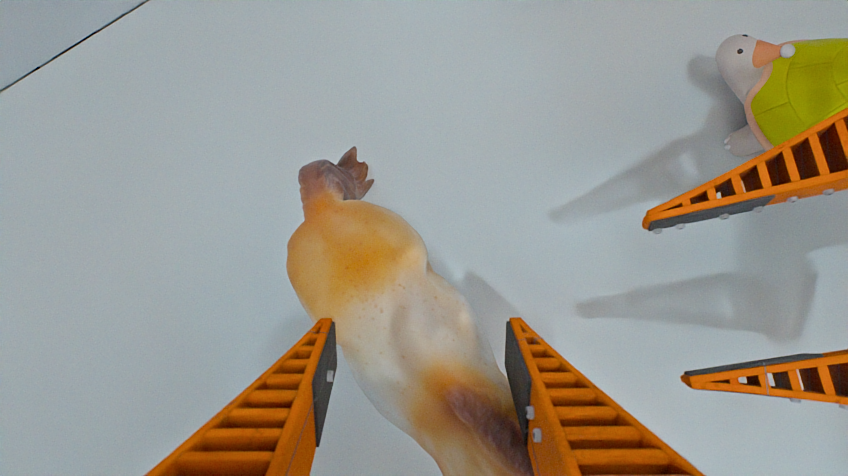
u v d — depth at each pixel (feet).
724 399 1.292
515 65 1.470
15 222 1.449
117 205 1.445
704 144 1.408
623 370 1.314
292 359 0.567
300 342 0.601
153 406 1.346
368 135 1.451
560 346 1.330
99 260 1.420
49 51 1.508
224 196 1.437
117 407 1.349
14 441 1.344
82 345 1.381
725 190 0.733
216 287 1.393
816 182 0.665
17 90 1.519
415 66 1.482
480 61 1.476
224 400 1.341
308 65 1.496
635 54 1.461
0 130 1.499
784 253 1.348
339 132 1.456
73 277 1.414
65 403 1.356
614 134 1.423
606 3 1.492
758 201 0.689
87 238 1.432
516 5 1.502
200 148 1.465
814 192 0.709
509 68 1.469
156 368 1.362
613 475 0.402
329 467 1.302
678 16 1.476
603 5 1.491
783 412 1.281
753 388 0.654
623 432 0.451
